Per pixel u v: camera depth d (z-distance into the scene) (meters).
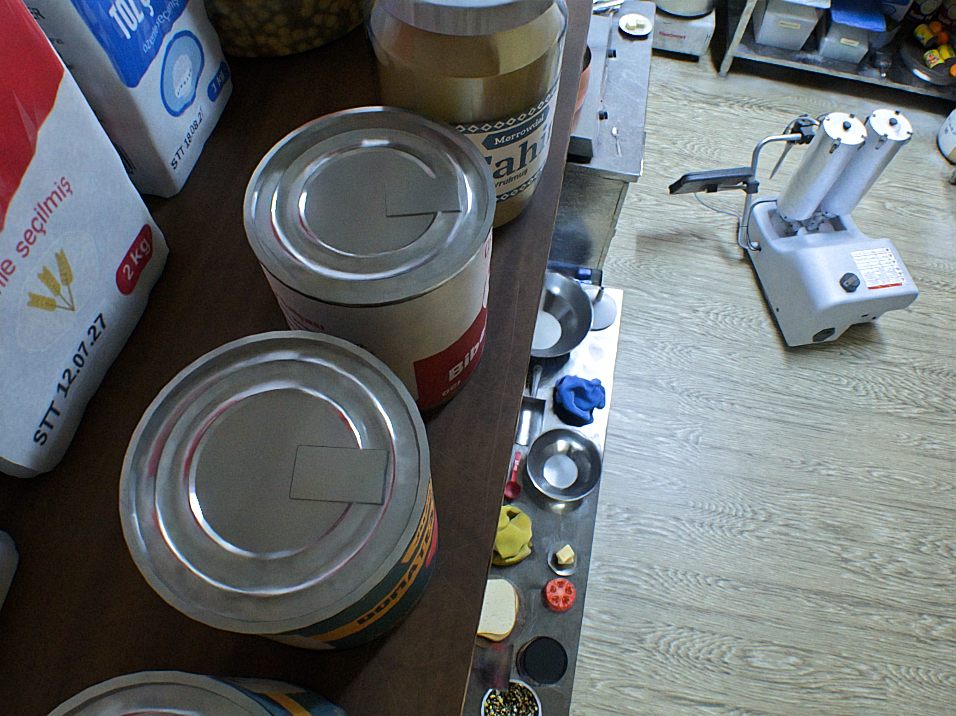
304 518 0.211
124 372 0.357
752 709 2.073
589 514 1.512
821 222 2.779
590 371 1.679
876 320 2.762
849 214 2.789
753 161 2.563
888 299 2.419
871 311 2.490
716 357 2.668
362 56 0.476
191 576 0.202
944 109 3.386
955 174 3.081
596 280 2.041
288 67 0.470
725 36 3.602
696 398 2.584
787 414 2.556
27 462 0.300
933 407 2.576
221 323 0.372
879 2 3.157
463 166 0.280
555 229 2.379
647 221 2.982
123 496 0.210
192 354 0.363
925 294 2.828
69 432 0.329
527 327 0.373
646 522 2.357
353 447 0.222
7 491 0.325
